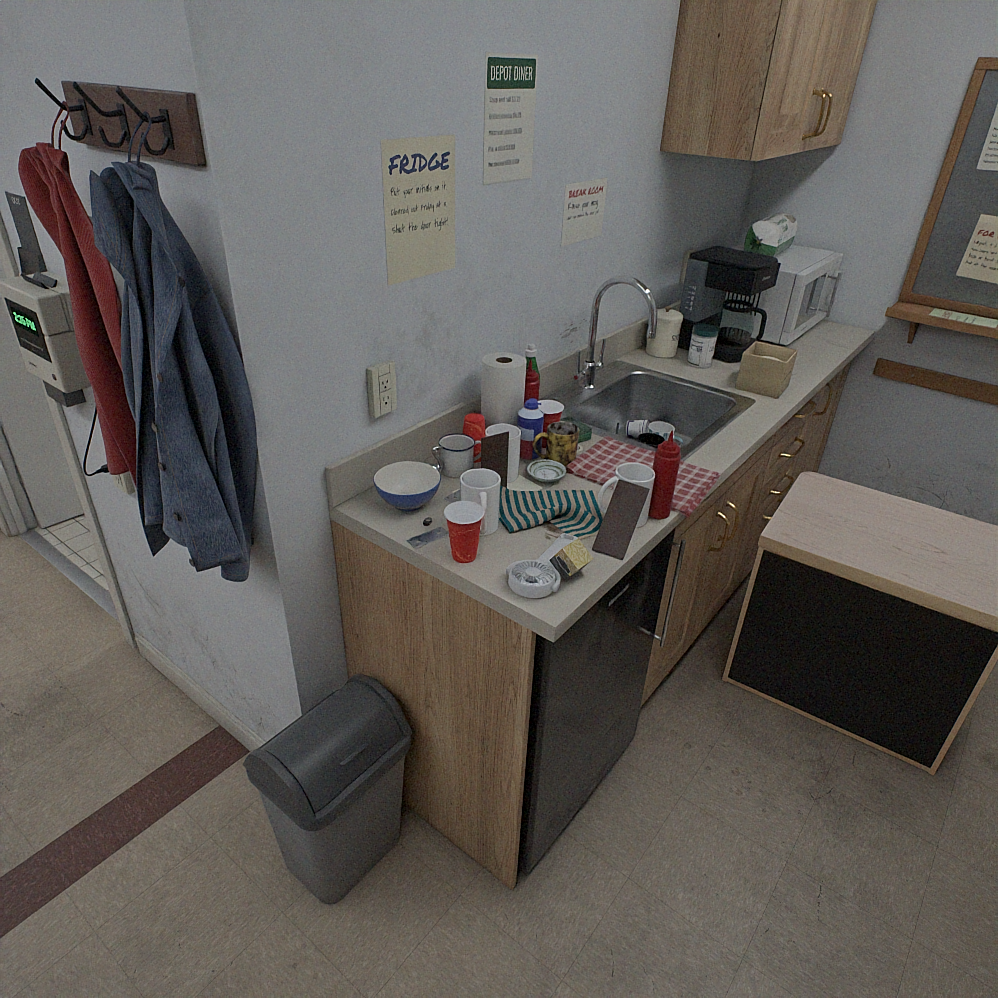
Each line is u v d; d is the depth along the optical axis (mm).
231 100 1107
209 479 1320
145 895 1737
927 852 1900
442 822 1868
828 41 2167
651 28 1940
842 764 2133
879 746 2174
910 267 2624
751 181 2867
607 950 1664
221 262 1205
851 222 2704
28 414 2807
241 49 1092
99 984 1569
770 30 1898
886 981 1627
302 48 1169
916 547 2068
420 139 1432
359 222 1386
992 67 2267
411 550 1460
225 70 1084
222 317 1224
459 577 1394
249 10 1081
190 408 1298
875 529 2142
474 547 1410
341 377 1490
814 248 2800
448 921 1708
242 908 1718
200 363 1222
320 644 1741
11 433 2787
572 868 1830
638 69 1959
